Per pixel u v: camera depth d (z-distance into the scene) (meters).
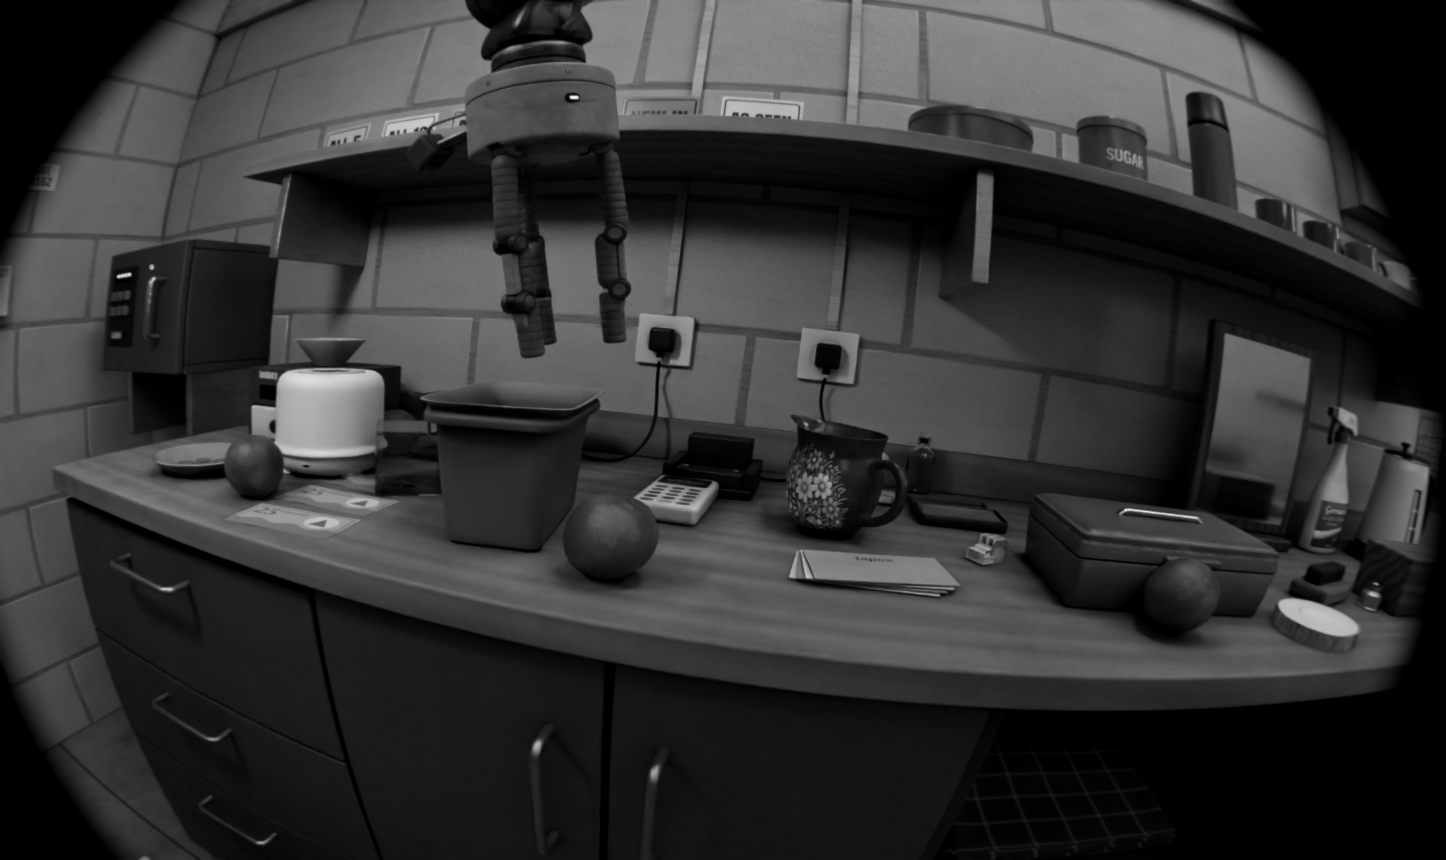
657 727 0.463
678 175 0.910
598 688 0.464
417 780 0.530
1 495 0.787
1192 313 0.844
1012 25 0.790
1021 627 0.469
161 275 0.873
